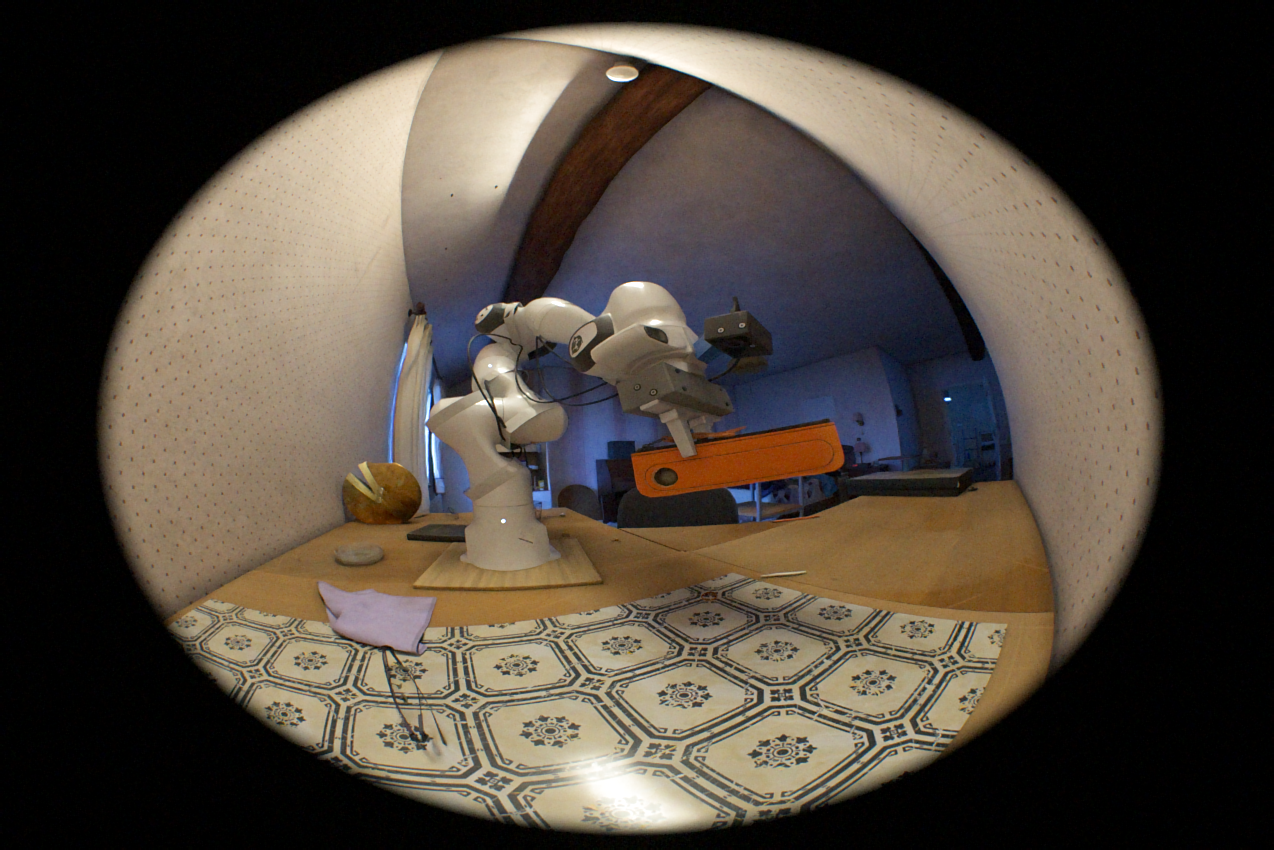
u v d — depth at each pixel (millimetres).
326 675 72
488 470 473
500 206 961
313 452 549
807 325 2787
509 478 482
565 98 325
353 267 551
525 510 494
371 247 597
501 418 492
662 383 263
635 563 502
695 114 482
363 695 69
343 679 78
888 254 1342
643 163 853
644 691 143
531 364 3909
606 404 4325
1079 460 85
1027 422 337
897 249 1252
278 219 148
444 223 879
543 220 1153
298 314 383
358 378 854
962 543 292
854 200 903
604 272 1906
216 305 128
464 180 655
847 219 1095
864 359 3355
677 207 1209
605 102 396
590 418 4177
